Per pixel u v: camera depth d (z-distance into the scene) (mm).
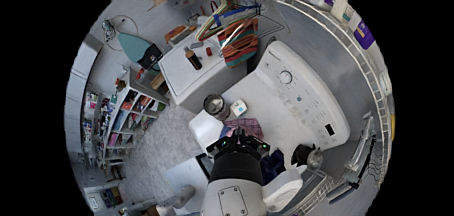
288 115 503
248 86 564
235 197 71
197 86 642
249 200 70
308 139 460
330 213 139
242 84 571
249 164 113
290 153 468
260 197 77
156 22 699
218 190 82
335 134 315
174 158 1535
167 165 1537
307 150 357
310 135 454
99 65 377
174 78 691
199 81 644
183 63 704
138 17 419
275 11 317
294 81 412
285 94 495
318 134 412
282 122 503
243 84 570
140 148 1712
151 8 430
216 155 166
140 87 1060
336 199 147
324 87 317
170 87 682
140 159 1673
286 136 487
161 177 1520
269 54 436
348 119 332
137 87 986
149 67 958
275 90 527
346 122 270
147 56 840
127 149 1518
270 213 472
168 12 676
